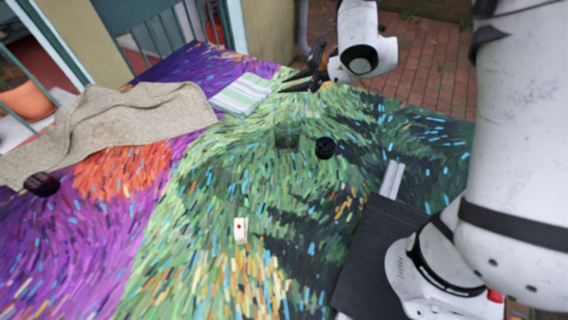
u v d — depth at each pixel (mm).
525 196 193
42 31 810
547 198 185
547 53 166
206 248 595
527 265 186
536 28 164
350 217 644
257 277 556
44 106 1057
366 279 511
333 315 512
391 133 827
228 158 761
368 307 481
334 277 556
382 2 3432
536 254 182
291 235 614
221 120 863
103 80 997
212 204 666
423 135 821
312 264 573
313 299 530
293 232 619
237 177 719
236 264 573
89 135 747
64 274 559
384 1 3413
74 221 636
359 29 554
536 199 188
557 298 183
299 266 570
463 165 746
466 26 3152
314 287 544
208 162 752
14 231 619
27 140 992
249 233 617
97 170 733
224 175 723
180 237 611
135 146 790
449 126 847
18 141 988
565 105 172
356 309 479
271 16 1984
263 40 2001
